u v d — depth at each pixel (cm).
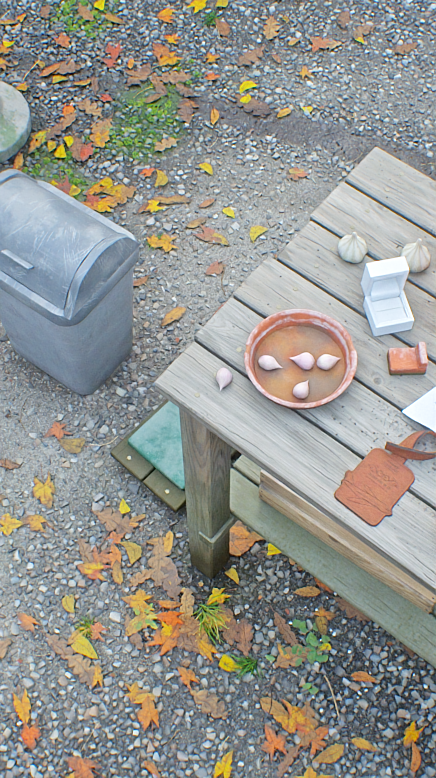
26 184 222.4
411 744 213.2
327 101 299.2
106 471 242.0
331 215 174.9
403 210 175.5
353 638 223.9
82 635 223.0
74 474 241.9
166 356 257.7
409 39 311.4
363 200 176.4
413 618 199.1
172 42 309.4
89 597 228.0
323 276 168.8
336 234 173.7
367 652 221.8
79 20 314.3
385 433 155.1
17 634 223.5
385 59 306.9
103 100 298.0
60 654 221.8
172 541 233.4
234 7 317.2
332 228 173.6
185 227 276.1
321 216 174.7
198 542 215.6
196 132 293.1
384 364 160.9
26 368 255.5
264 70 304.1
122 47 308.9
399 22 315.1
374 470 151.8
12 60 306.4
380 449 153.5
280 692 218.1
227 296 265.9
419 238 172.6
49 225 215.1
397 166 180.1
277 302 166.3
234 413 156.6
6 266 219.2
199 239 274.8
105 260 214.1
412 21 315.1
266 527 207.9
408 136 293.3
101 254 211.2
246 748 212.7
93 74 304.0
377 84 302.5
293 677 219.8
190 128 293.9
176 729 214.5
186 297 266.0
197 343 164.2
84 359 235.5
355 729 214.7
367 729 214.5
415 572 144.9
